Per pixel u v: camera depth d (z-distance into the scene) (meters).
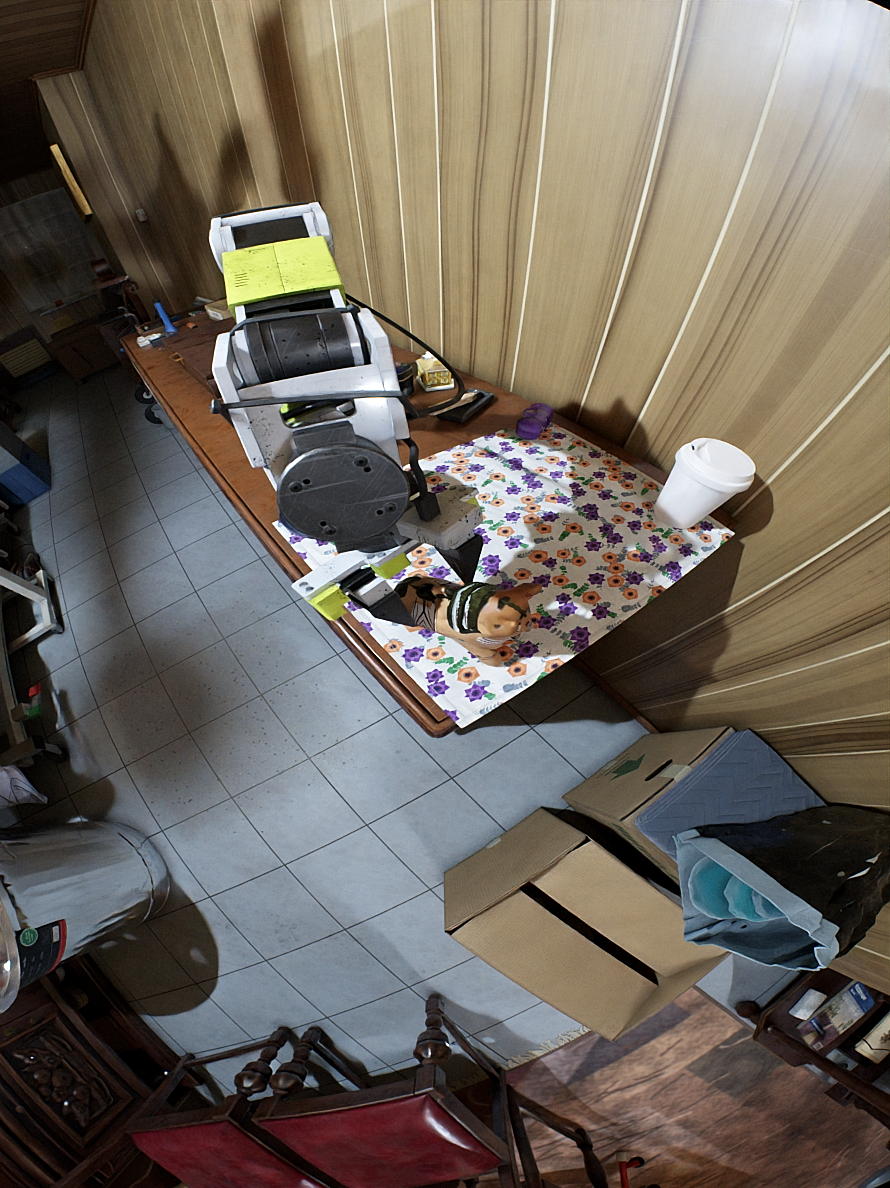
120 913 0.631
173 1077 0.358
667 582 0.408
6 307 2.345
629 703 1.118
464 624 0.292
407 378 0.580
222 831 0.981
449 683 0.358
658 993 0.447
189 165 0.608
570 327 0.446
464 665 0.367
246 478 0.519
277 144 0.395
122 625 1.376
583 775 1.062
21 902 0.416
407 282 0.583
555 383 0.553
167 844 0.945
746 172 0.139
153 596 1.444
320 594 0.260
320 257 0.167
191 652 1.311
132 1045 0.455
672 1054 0.468
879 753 0.431
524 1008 0.648
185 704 1.207
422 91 0.193
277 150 0.413
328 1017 0.636
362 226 0.514
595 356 0.459
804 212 0.142
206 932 0.787
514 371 0.597
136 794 1.031
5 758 0.914
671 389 0.413
